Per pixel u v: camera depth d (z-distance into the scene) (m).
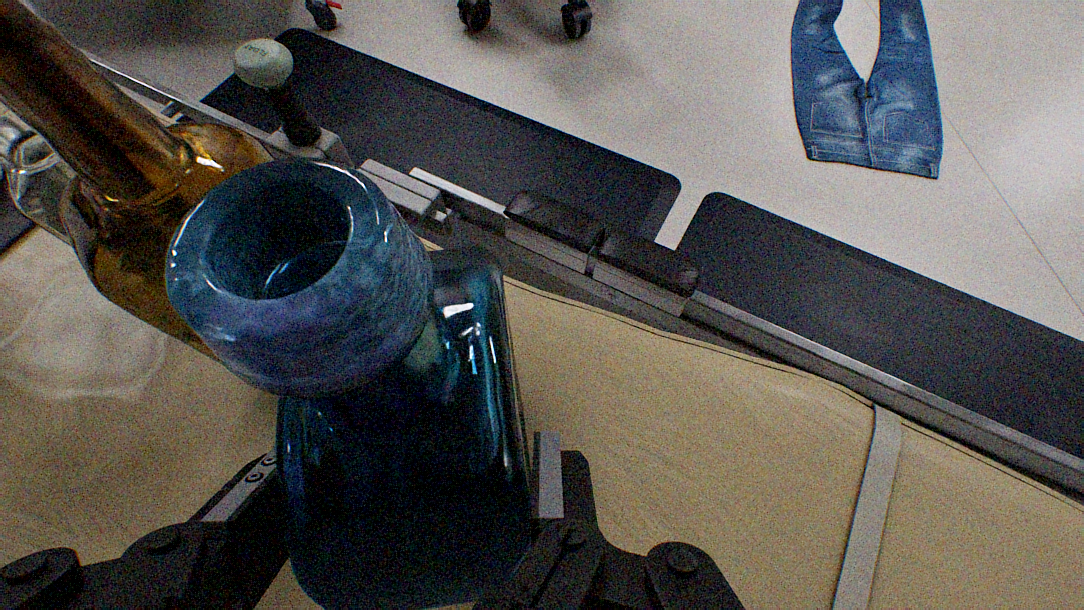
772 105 1.600
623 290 0.444
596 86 1.640
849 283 1.290
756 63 1.691
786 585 0.243
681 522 0.255
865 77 1.659
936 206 1.417
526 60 1.698
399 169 1.464
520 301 0.314
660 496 0.261
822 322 1.239
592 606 0.083
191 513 0.258
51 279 0.320
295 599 0.241
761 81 1.651
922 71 1.660
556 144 1.509
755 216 1.388
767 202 1.424
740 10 1.821
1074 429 1.119
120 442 0.273
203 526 0.096
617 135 1.541
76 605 0.082
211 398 0.285
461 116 1.562
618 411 0.281
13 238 0.330
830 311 1.253
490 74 1.667
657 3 1.840
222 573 0.095
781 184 1.453
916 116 1.566
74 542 0.251
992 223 1.390
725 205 1.406
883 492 0.260
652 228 1.376
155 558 0.085
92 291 0.316
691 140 1.532
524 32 1.766
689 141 1.530
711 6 1.832
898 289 1.282
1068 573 0.244
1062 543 0.250
